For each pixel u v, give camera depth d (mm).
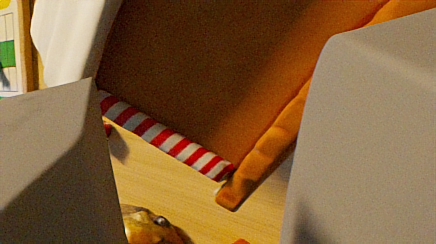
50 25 209
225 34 135
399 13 107
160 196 321
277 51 128
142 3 151
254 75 134
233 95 140
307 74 125
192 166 150
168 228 304
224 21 134
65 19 176
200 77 146
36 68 425
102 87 177
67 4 173
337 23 118
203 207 290
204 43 141
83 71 154
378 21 109
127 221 309
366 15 115
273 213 251
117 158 352
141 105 166
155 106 162
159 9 148
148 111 165
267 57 130
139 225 301
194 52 144
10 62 444
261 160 133
